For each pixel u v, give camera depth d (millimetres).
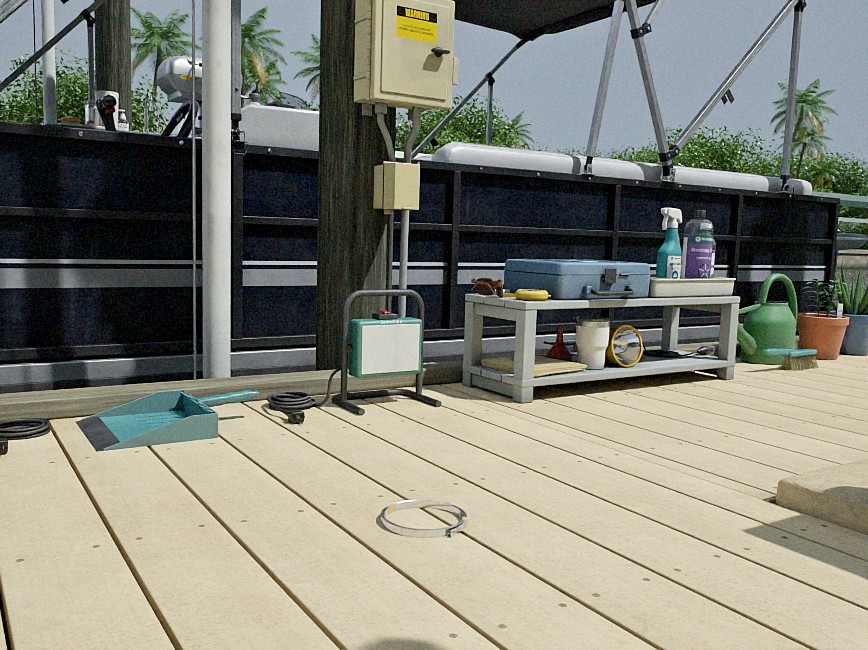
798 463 1431
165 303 2410
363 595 857
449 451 1439
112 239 2306
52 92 4728
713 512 1156
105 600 827
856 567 973
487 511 1131
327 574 906
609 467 1379
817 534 1080
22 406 1546
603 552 995
